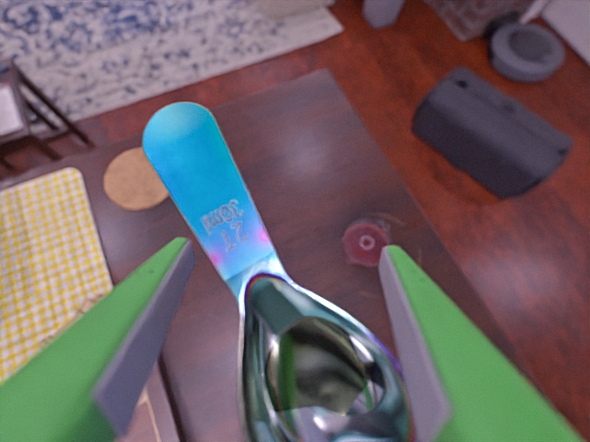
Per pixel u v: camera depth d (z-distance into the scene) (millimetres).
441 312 71
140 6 1624
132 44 1532
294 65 1529
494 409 52
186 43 1546
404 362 73
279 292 97
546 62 1471
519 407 53
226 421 353
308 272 415
